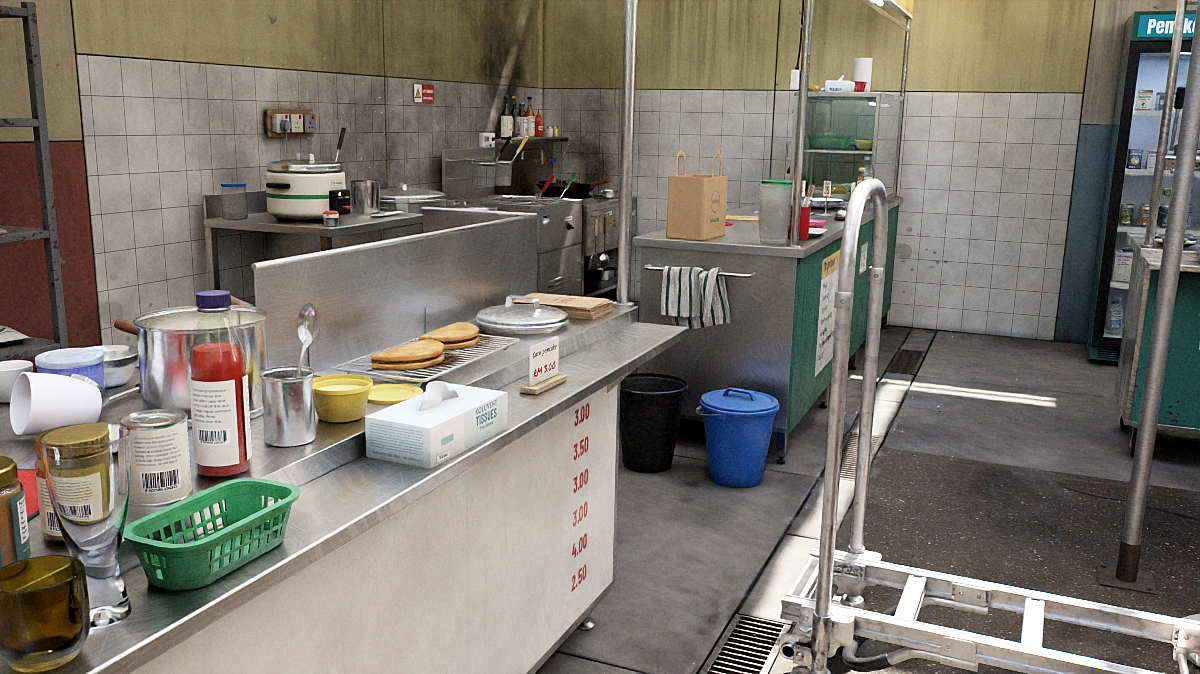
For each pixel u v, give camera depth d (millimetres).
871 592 2892
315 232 4110
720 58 6784
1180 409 3952
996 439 4316
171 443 1198
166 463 1198
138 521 1098
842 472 3884
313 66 5003
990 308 6414
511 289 2490
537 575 2208
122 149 4008
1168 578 3021
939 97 6296
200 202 4413
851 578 2445
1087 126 6007
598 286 6916
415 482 1398
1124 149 5411
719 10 6726
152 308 4228
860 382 5211
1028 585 2956
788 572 3008
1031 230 6234
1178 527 3408
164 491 1202
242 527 1097
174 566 1052
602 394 2452
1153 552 3203
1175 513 3527
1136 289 4131
